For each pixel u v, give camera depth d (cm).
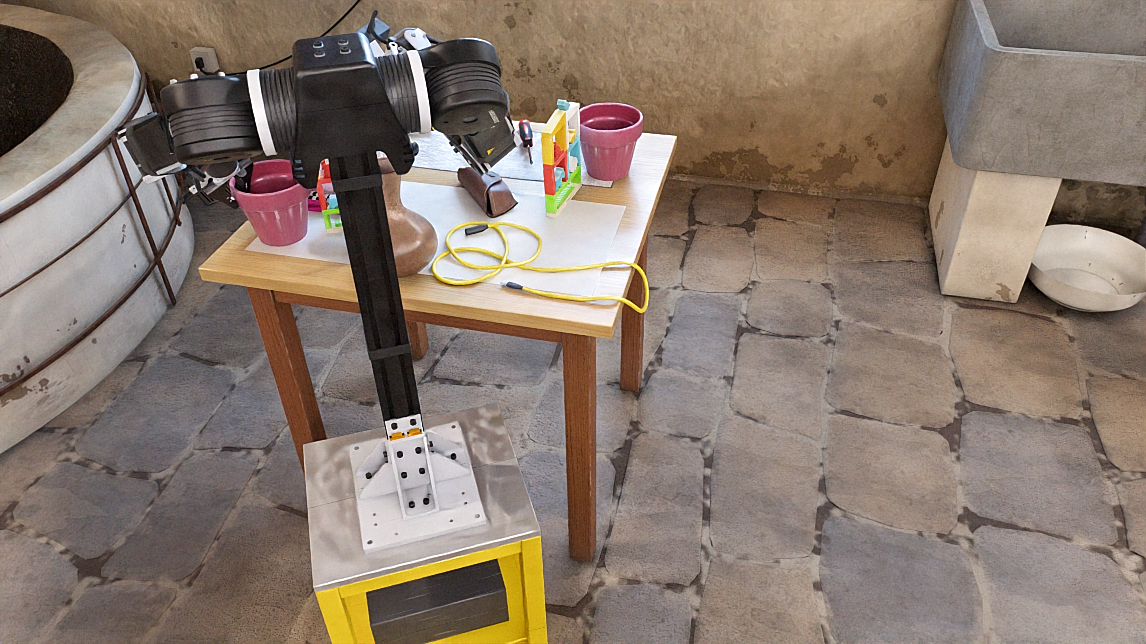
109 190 239.3
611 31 302.4
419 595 158.0
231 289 277.3
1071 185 295.6
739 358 246.7
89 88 256.5
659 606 183.9
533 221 170.2
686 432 224.0
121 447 223.2
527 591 150.7
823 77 294.2
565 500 206.8
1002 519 200.5
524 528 142.1
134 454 221.2
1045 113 220.8
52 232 220.3
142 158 115.7
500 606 161.2
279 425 228.4
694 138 319.0
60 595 188.6
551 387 238.5
